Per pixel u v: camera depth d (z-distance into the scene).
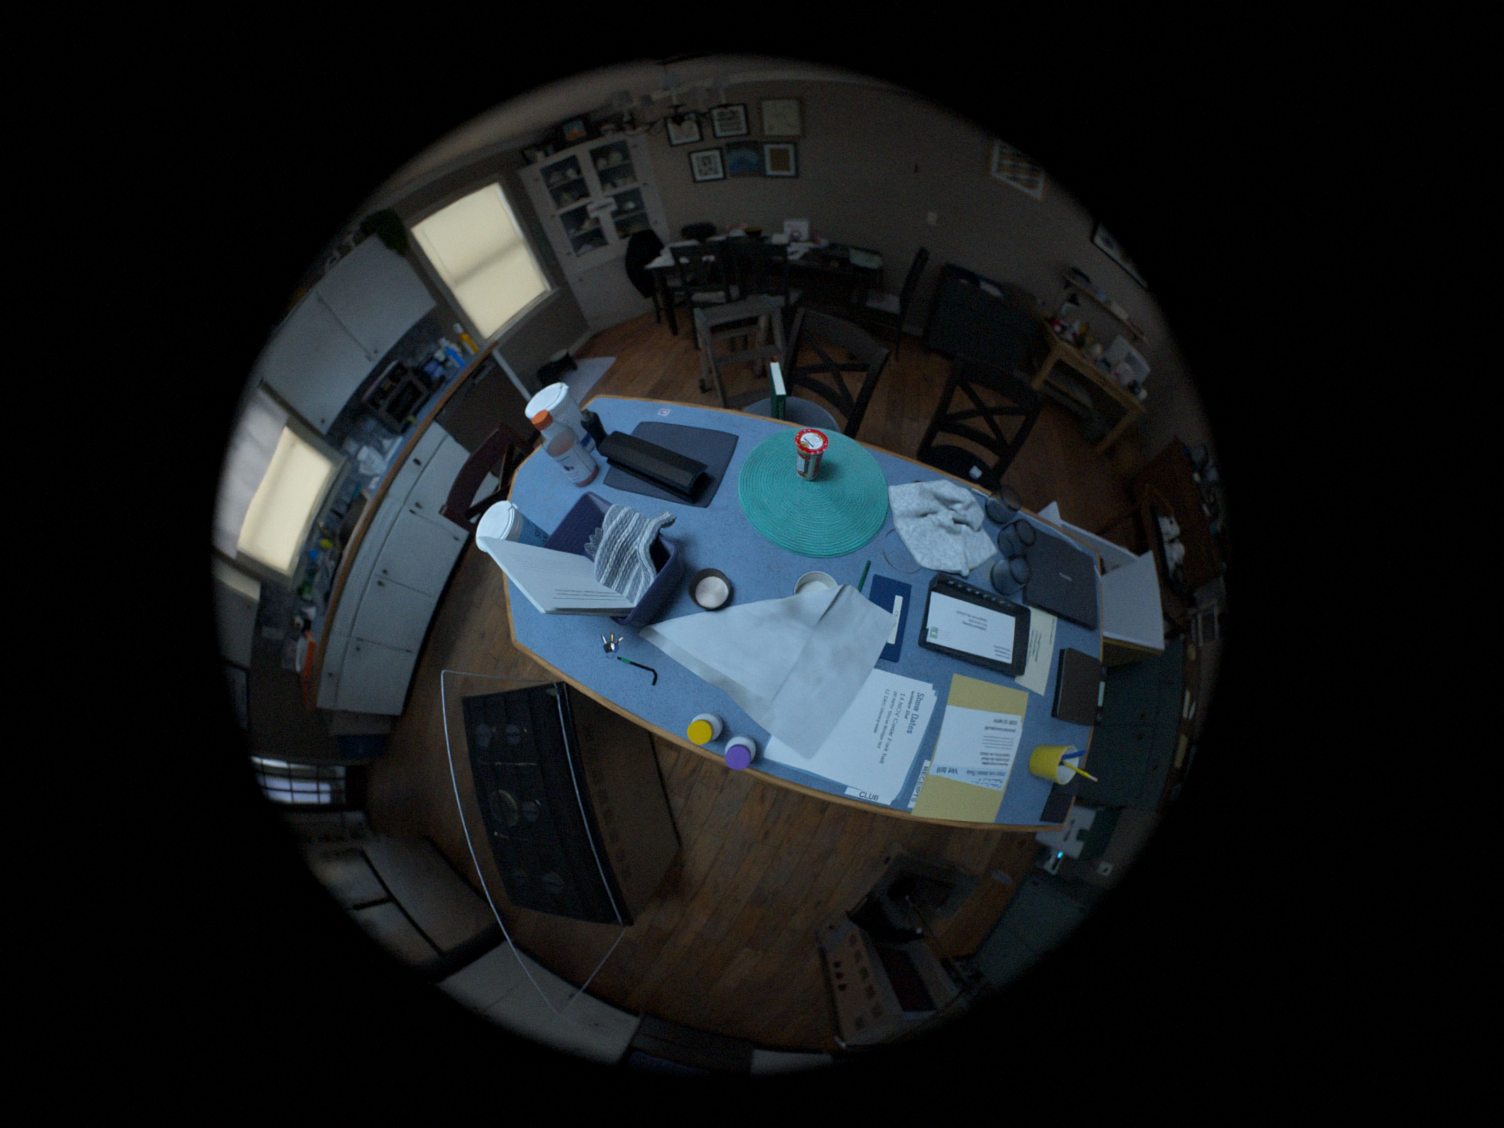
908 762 0.453
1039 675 0.454
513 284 1.711
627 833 0.806
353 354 0.737
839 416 1.907
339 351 0.636
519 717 0.830
